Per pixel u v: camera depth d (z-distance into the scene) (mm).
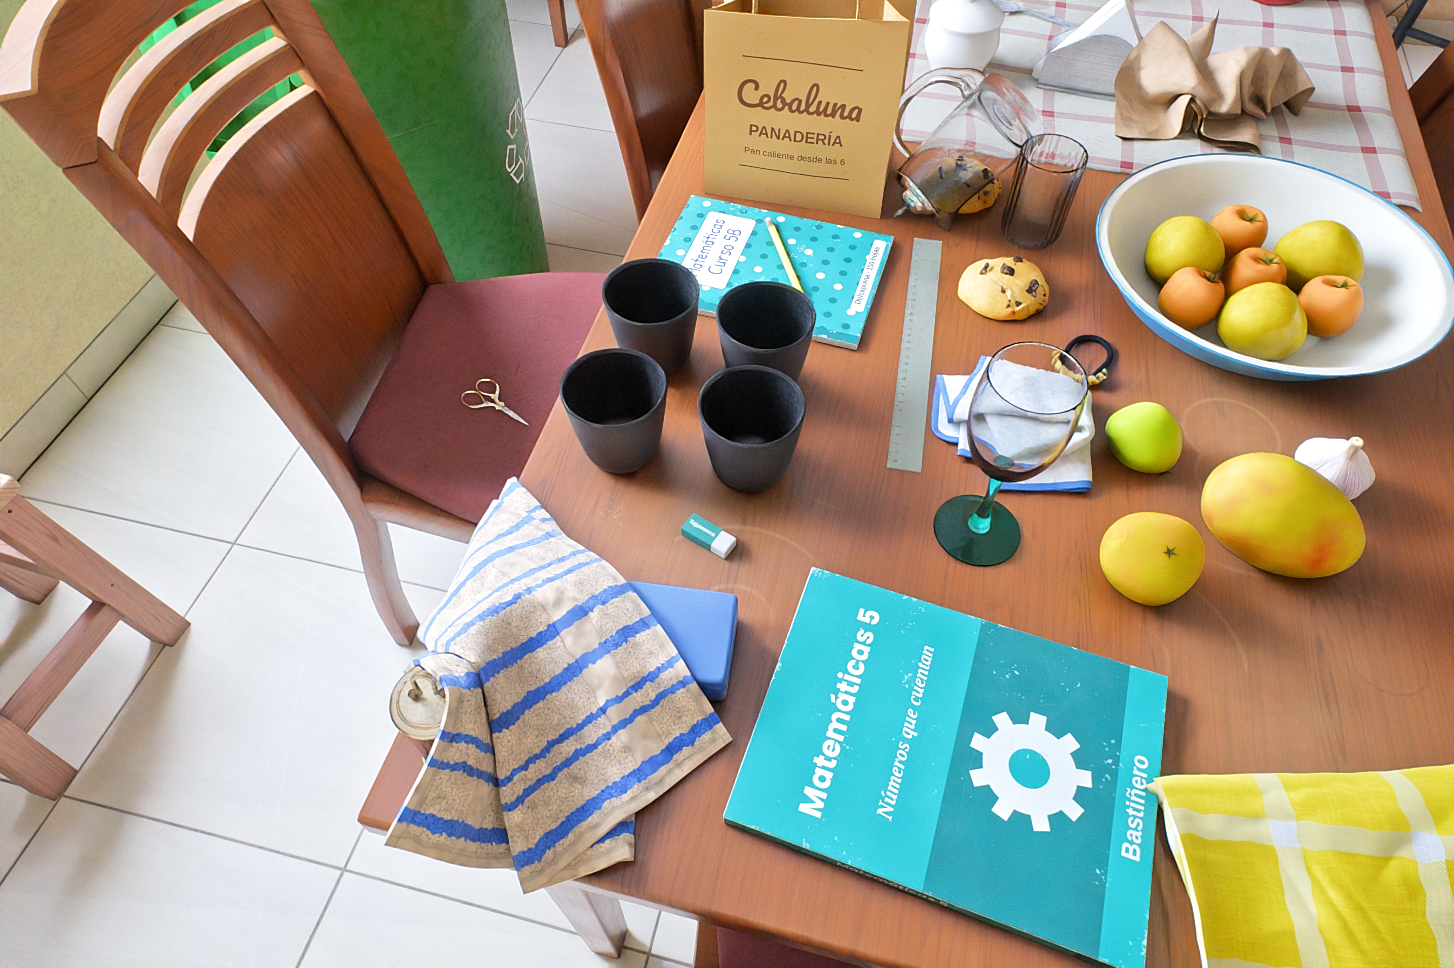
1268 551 723
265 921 1296
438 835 576
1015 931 595
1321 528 712
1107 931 589
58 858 1347
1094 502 798
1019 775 647
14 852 1353
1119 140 1104
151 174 933
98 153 832
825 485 809
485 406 1200
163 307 1994
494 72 1555
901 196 992
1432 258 884
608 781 642
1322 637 724
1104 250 892
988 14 1121
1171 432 786
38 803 1393
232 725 1462
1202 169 977
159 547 1655
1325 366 863
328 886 1322
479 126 1568
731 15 894
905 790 641
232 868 1337
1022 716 672
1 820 1379
